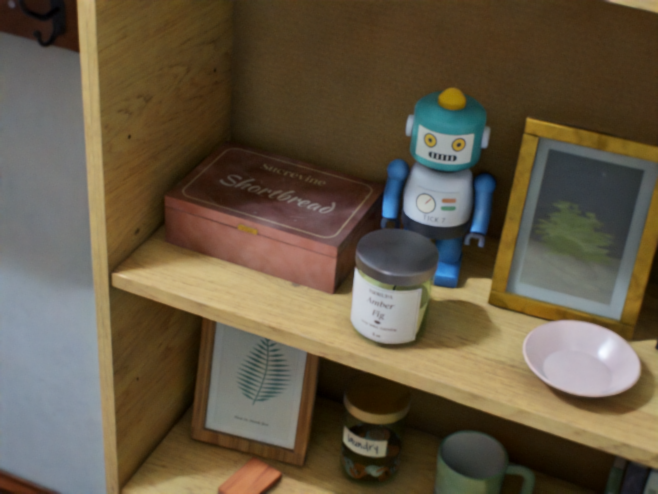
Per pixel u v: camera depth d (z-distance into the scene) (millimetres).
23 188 1635
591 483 1430
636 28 1122
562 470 1439
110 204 1163
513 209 1157
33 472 1971
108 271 1199
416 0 1203
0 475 2002
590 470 1421
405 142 1294
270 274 1215
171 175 1272
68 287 1700
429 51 1226
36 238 1676
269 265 1210
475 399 1086
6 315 1791
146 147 1200
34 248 1688
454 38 1207
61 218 1634
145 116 1179
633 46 1132
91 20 1043
